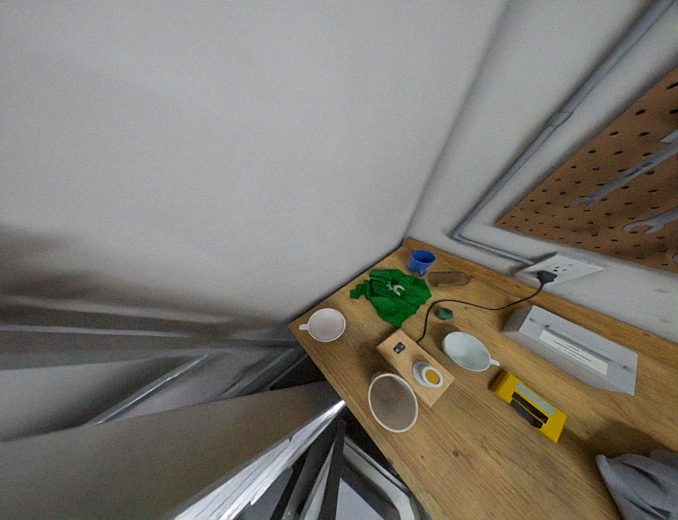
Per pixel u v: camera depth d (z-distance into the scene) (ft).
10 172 0.278
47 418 0.644
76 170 0.317
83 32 0.243
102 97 0.285
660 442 0.883
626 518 0.702
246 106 0.405
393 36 0.505
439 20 0.561
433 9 0.525
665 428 0.918
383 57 0.528
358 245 1.432
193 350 0.721
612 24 0.598
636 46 0.596
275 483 2.117
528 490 0.798
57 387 0.585
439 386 0.945
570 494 0.784
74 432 0.299
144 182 0.383
